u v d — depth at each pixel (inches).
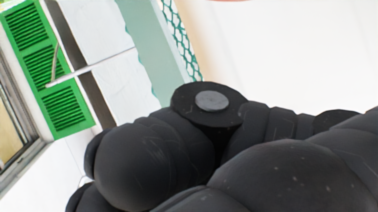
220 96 4.33
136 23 29.91
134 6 29.71
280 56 28.51
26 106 202.98
